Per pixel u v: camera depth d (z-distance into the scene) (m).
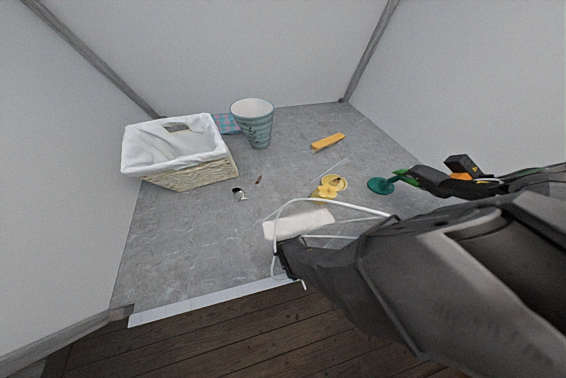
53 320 0.258
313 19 0.526
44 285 0.260
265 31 0.529
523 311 0.052
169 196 0.507
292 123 0.769
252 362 0.800
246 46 0.558
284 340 0.849
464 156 0.282
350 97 0.875
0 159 0.258
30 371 0.774
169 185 0.455
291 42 0.576
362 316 0.088
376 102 0.722
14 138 0.281
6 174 0.259
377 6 0.530
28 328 0.233
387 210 0.484
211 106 0.762
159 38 0.488
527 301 0.053
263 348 0.830
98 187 0.395
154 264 0.387
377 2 0.520
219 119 0.770
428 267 0.068
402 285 0.074
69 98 0.396
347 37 0.601
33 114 0.318
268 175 0.565
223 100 0.745
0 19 0.315
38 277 0.257
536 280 0.053
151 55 0.524
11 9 0.338
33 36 0.363
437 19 0.440
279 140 0.687
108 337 0.850
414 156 0.630
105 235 0.375
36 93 0.333
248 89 0.719
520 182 0.173
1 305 0.218
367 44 0.642
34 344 0.220
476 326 0.057
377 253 0.083
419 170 0.321
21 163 0.280
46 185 0.302
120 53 0.502
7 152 0.268
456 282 0.061
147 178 0.380
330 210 0.482
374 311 0.083
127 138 0.393
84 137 0.401
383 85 0.661
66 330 0.251
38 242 0.269
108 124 0.484
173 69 0.577
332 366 0.794
